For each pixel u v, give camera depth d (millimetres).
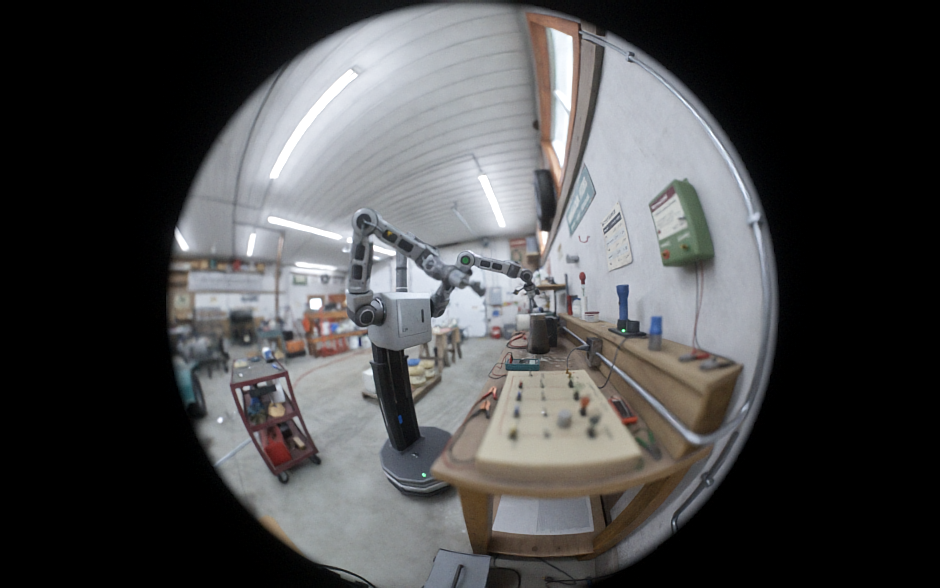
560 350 979
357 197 2777
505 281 5874
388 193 2924
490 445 257
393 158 1993
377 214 474
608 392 423
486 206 3896
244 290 3153
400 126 1402
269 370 619
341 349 4033
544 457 207
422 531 379
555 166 1433
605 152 471
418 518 466
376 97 849
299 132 767
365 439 1108
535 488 176
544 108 952
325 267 7039
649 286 431
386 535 299
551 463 190
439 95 1025
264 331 1984
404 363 959
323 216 3029
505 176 2725
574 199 1115
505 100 1116
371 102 895
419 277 6920
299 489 335
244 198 1059
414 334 806
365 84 621
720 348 116
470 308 6231
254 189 1089
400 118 1269
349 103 784
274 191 1483
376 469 799
